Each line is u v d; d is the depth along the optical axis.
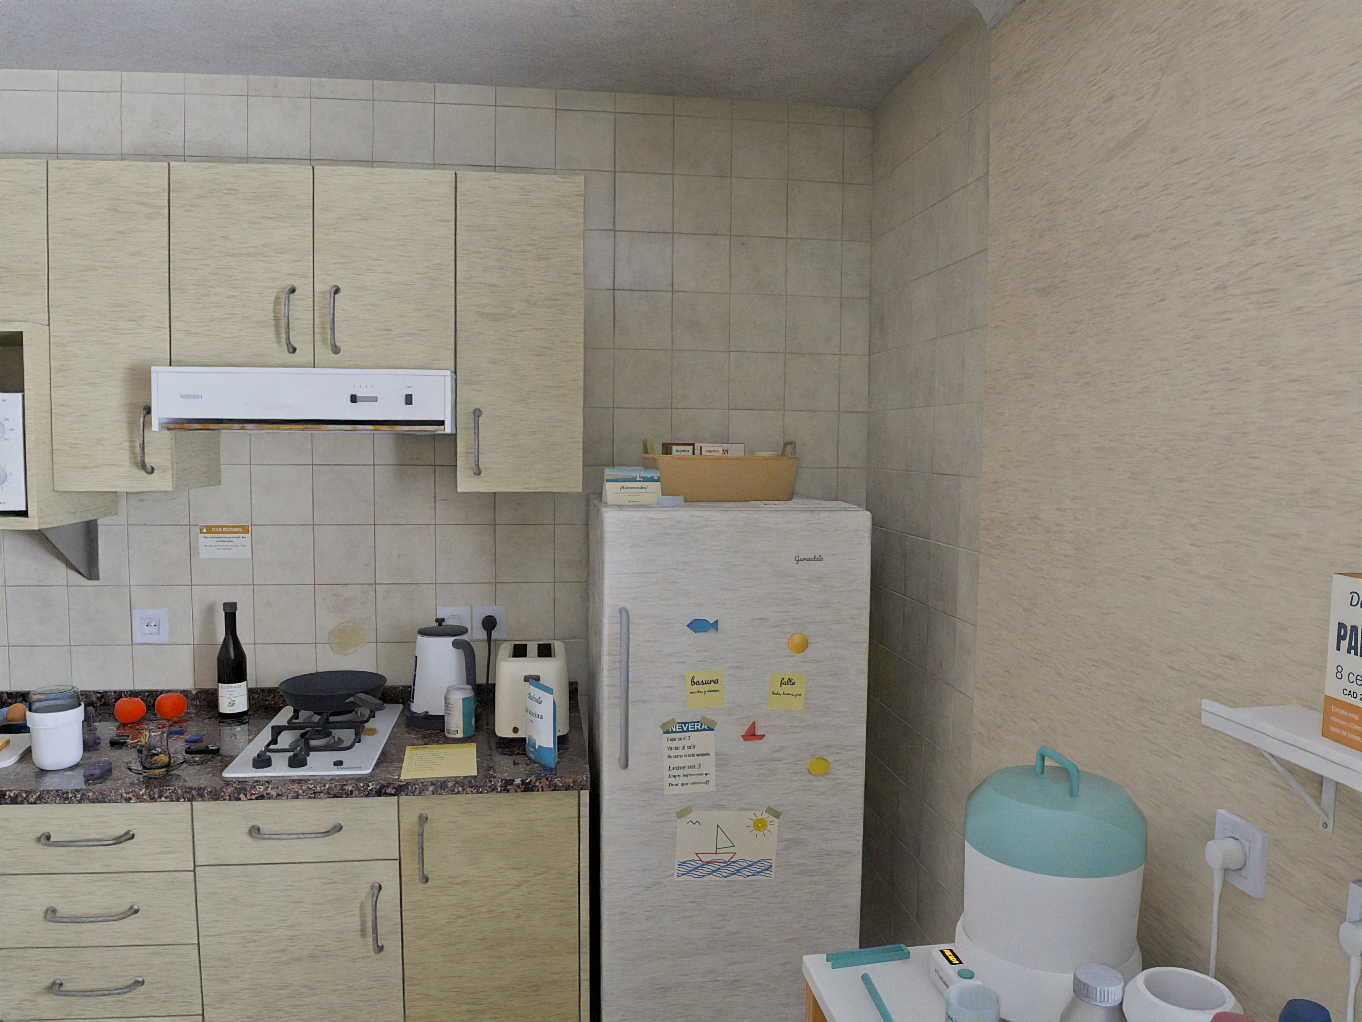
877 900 2.533
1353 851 1.024
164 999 1.896
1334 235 1.052
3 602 2.334
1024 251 1.761
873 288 2.570
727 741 1.988
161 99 2.302
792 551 1.978
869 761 2.604
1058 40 1.628
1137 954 1.250
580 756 2.068
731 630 1.972
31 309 1.993
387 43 2.147
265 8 1.957
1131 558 1.441
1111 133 1.480
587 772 1.967
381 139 2.386
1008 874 1.226
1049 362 1.677
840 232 2.573
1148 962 1.384
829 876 2.043
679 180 2.501
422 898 1.958
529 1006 2.008
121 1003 1.884
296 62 2.251
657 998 2.008
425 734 2.205
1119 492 1.472
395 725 2.270
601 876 2.003
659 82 2.390
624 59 2.244
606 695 1.945
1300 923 1.097
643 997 2.003
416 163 2.403
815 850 2.034
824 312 2.583
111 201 2.001
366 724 2.250
